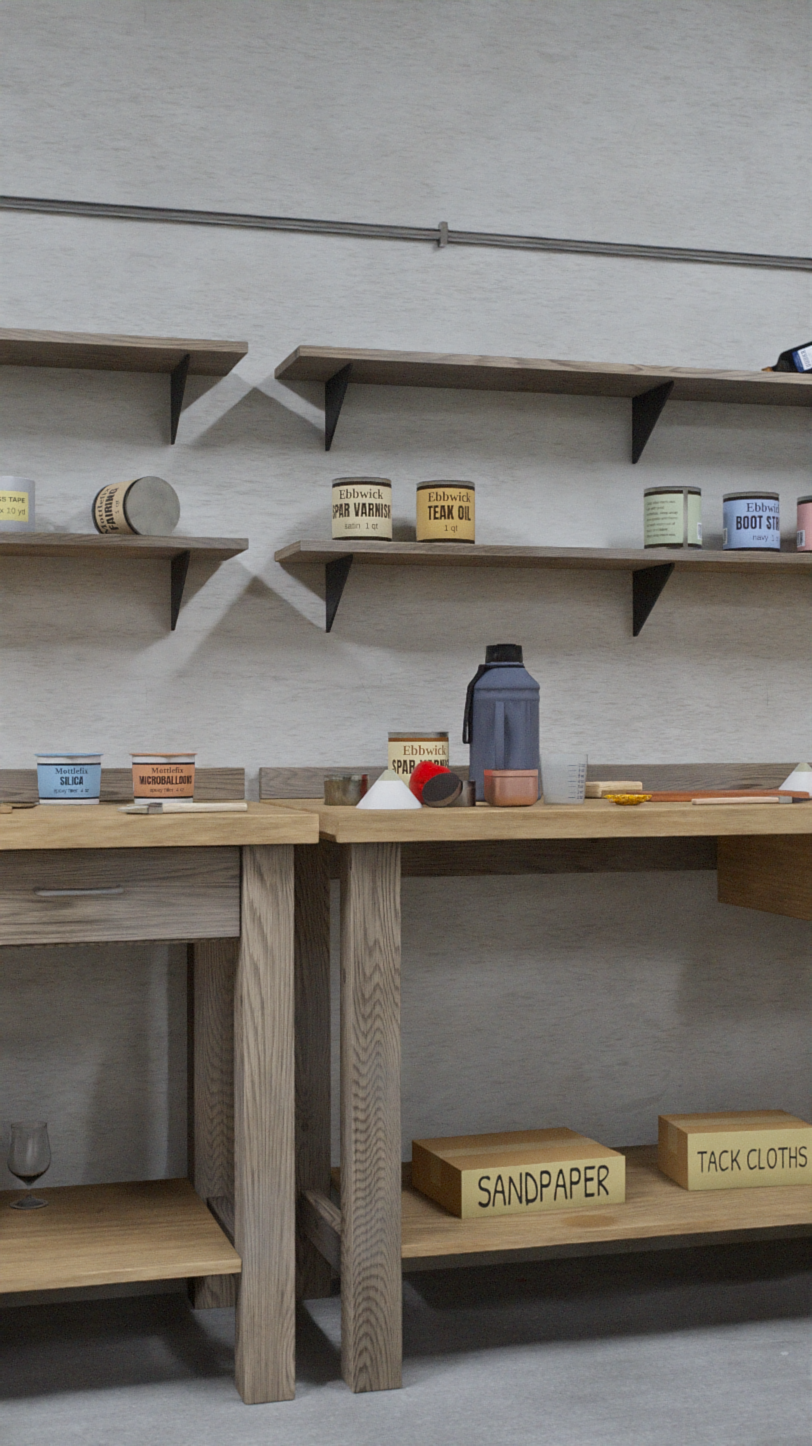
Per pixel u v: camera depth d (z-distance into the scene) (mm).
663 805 3007
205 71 3322
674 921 3571
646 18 3565
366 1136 2792
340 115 3392
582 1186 3045
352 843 2790
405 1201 3084
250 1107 2742
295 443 3365
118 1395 2783
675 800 3146
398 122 3424
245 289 3340
